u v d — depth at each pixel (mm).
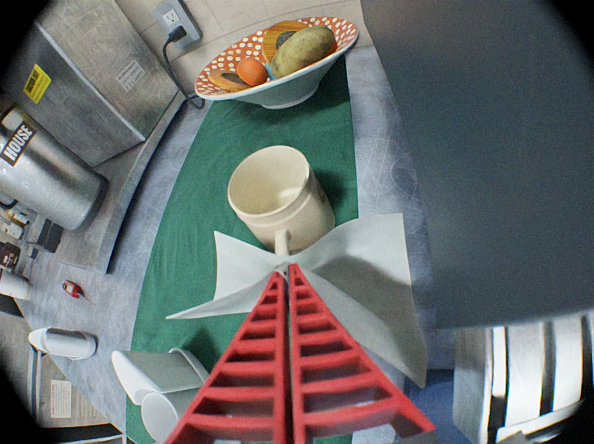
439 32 61
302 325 84
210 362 206
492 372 78
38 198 236
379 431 139
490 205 54
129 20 319
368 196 244
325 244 195
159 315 249
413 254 203
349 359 65
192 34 369
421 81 102
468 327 67
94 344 252
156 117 414
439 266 109
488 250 56
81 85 247
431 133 105
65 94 254
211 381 60
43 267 453
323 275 215
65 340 207
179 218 314
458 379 84
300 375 60
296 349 70
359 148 278
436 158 103
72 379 239
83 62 226
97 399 211
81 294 323
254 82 304
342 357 65
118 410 198
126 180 353
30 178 212
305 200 176
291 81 255
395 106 296
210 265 260
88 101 281
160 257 292
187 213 313
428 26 69
